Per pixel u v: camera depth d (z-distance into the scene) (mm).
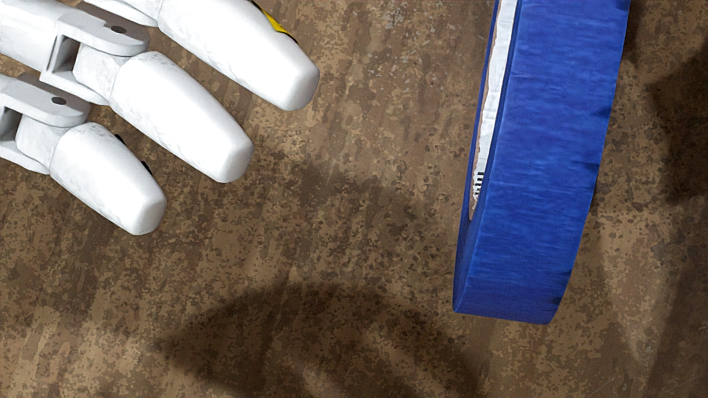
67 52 381
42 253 472
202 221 473
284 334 472
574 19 353
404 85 474
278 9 474
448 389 471
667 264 472
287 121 473
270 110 474
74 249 472
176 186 473
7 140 391
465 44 474
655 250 472
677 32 474
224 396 471
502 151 359
